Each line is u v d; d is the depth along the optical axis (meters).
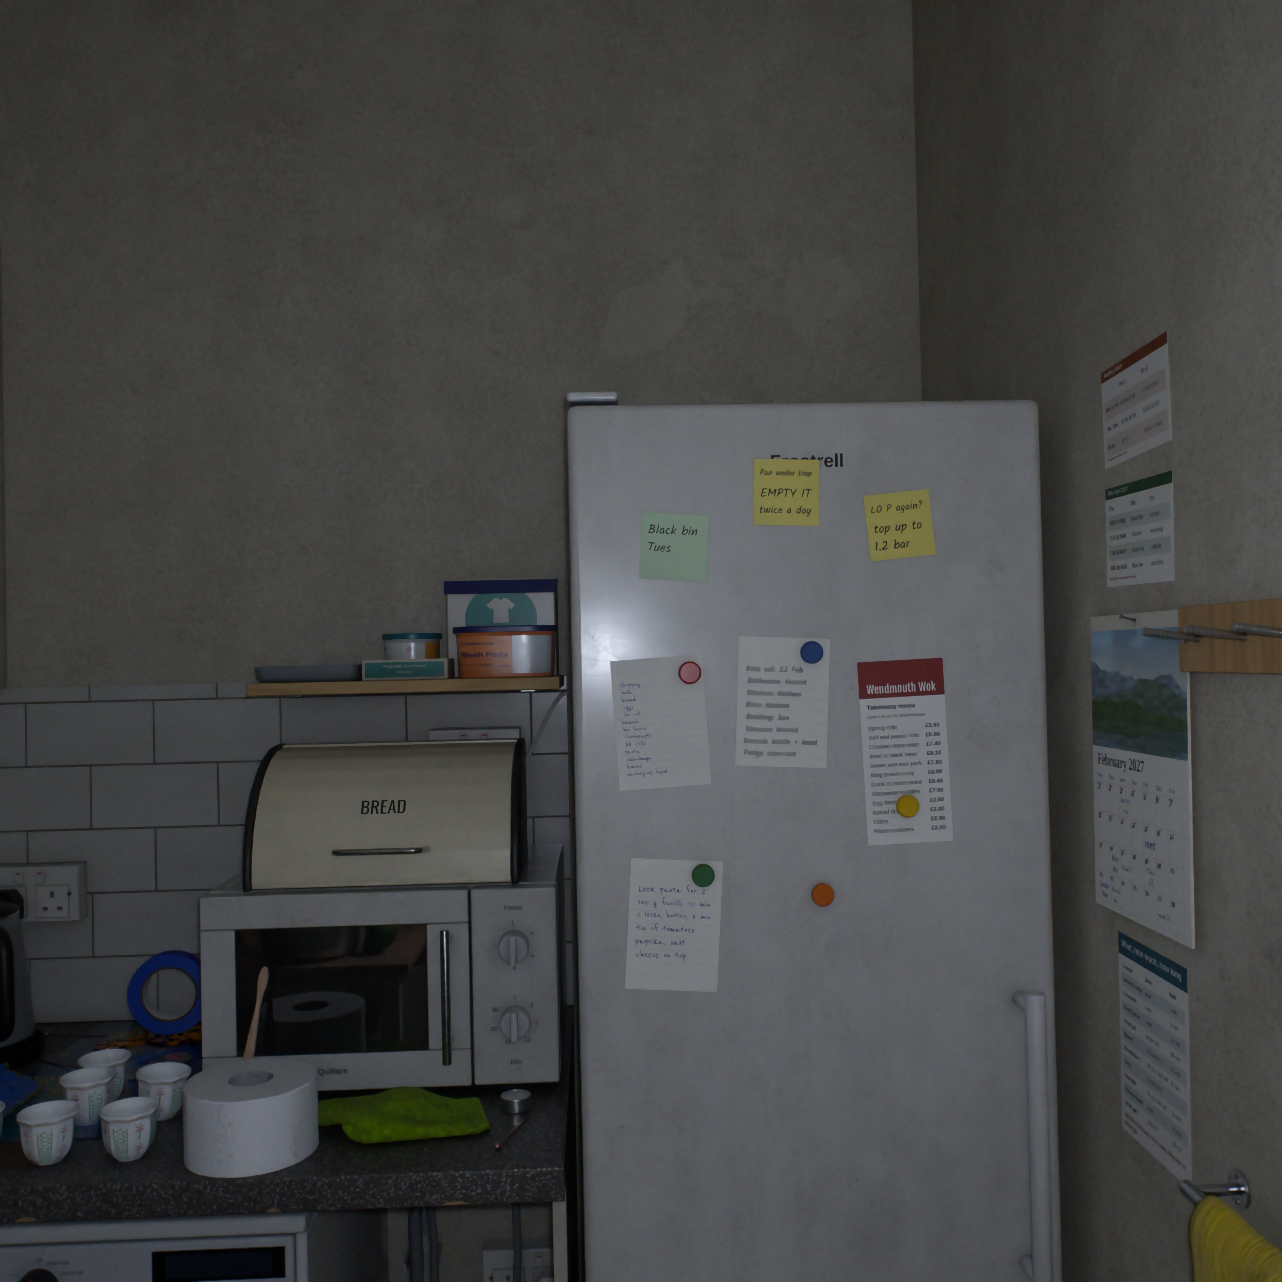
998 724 1.365
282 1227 1.352
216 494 1.928
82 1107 1.452
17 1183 1.308
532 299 1.953
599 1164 1.339
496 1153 1.359
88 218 1.927
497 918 1.542
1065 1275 1.436
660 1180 1.342
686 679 1.343
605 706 1.348
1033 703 1.367
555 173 1.958
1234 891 1.034
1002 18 1.558
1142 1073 1.218
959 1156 1.355
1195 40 1.069
